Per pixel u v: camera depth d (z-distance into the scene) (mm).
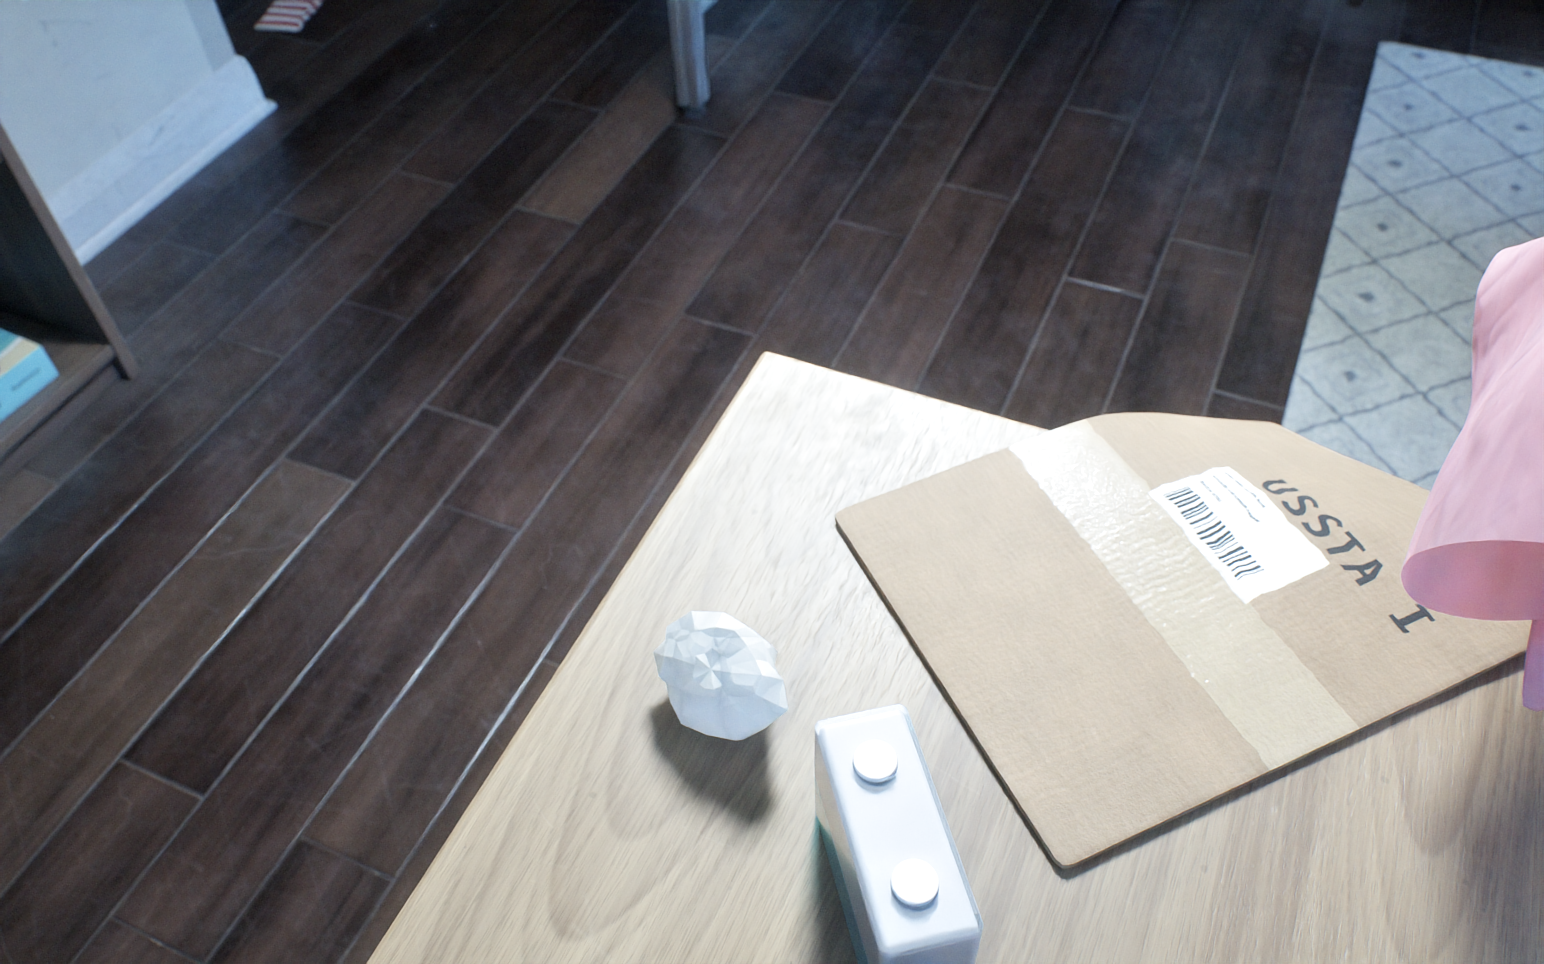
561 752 557
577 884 517
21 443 1731
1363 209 1989
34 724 1470
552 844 529
